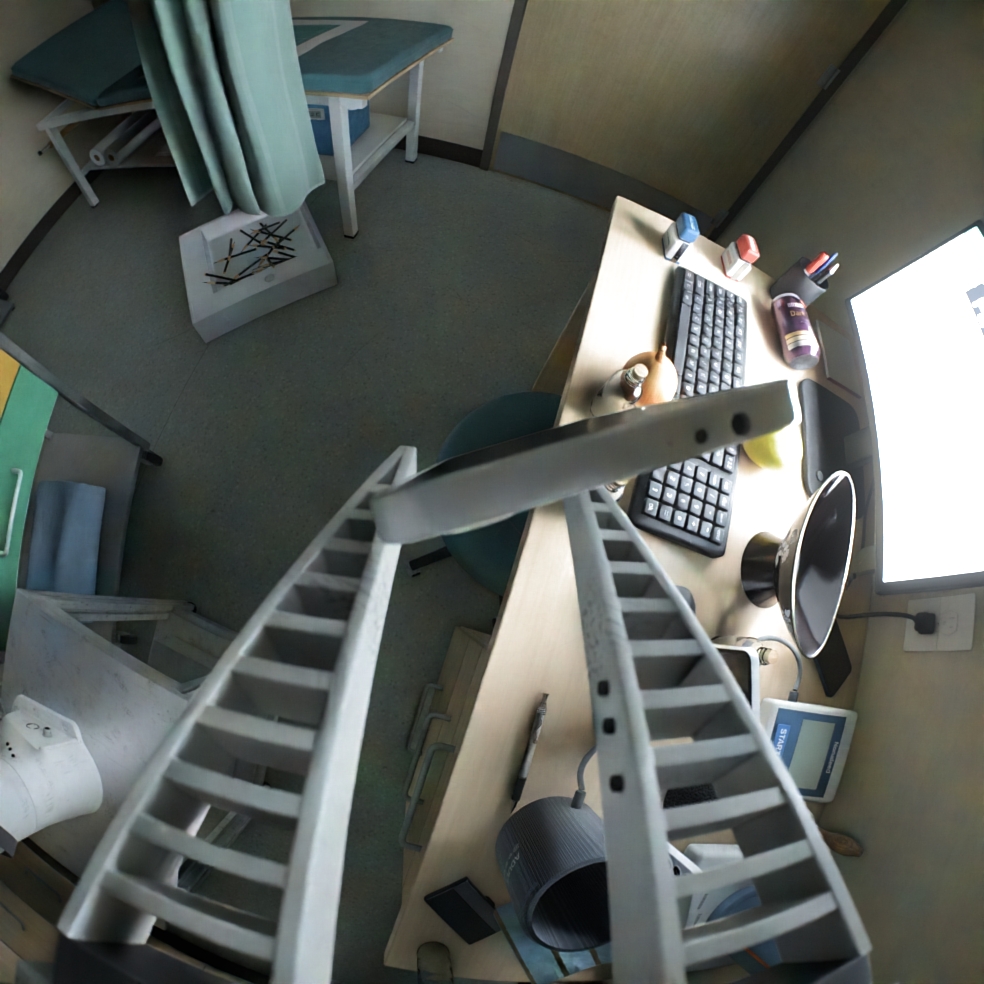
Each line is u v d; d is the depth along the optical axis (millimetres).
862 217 664
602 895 304
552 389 1283
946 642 356
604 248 582
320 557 80
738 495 516
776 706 424
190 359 1167
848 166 698
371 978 779
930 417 369
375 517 63
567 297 1450
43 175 929
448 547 659
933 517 346
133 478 919
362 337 1281
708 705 60
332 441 1189
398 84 1204
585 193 1555
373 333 1290
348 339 1272
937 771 284
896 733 380
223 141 697
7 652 364
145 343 1148
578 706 422
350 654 62
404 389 1262
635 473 59
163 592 998
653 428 58
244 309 1167
